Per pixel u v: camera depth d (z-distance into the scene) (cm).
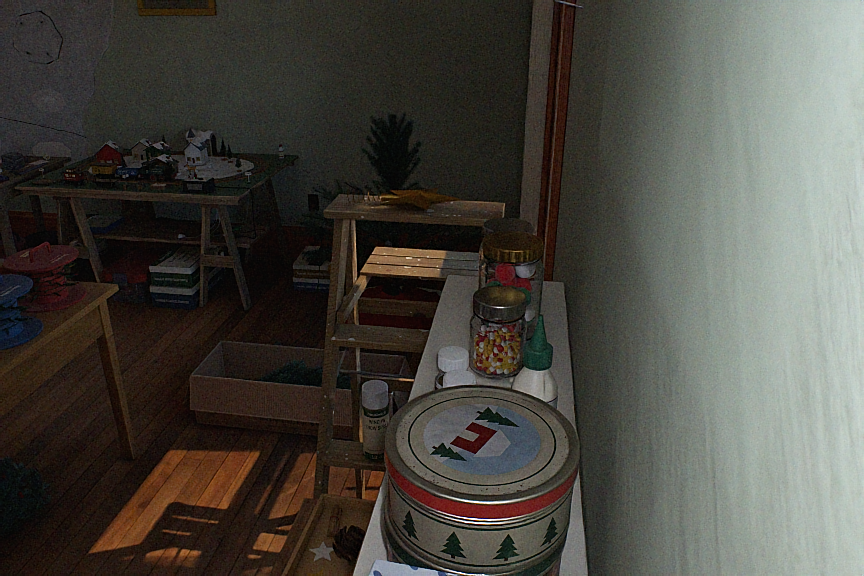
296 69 413.1
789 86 19.6
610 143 62.5
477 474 45.8
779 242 19.7
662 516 31.9
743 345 22.3
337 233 161.7
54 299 220.9
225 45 413.4
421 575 39.2
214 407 274.8
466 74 400.0
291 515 234.6
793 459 17.6
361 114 418.4
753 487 20.4
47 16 421.2
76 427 278.9
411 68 403.2
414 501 45.4
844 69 16.1
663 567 30.8
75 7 417.1
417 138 419.2
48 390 304.1
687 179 31.7
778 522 18.3
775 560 18.2
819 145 17.3
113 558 214.4
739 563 21.0
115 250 468.0
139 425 281.2
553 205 145.7
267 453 265.9
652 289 38.4
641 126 45.7
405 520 47.4
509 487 44.6
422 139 419.0
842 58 16.2
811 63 18.1
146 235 387.2
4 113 452.5
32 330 202.6
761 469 19.9
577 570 54.7
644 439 37.6
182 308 383.4
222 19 407.4
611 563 45.3
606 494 50.0
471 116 409.2
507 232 91.2
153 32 416.5
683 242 31.7
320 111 421.3
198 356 335.0
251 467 257.9
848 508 14.5
